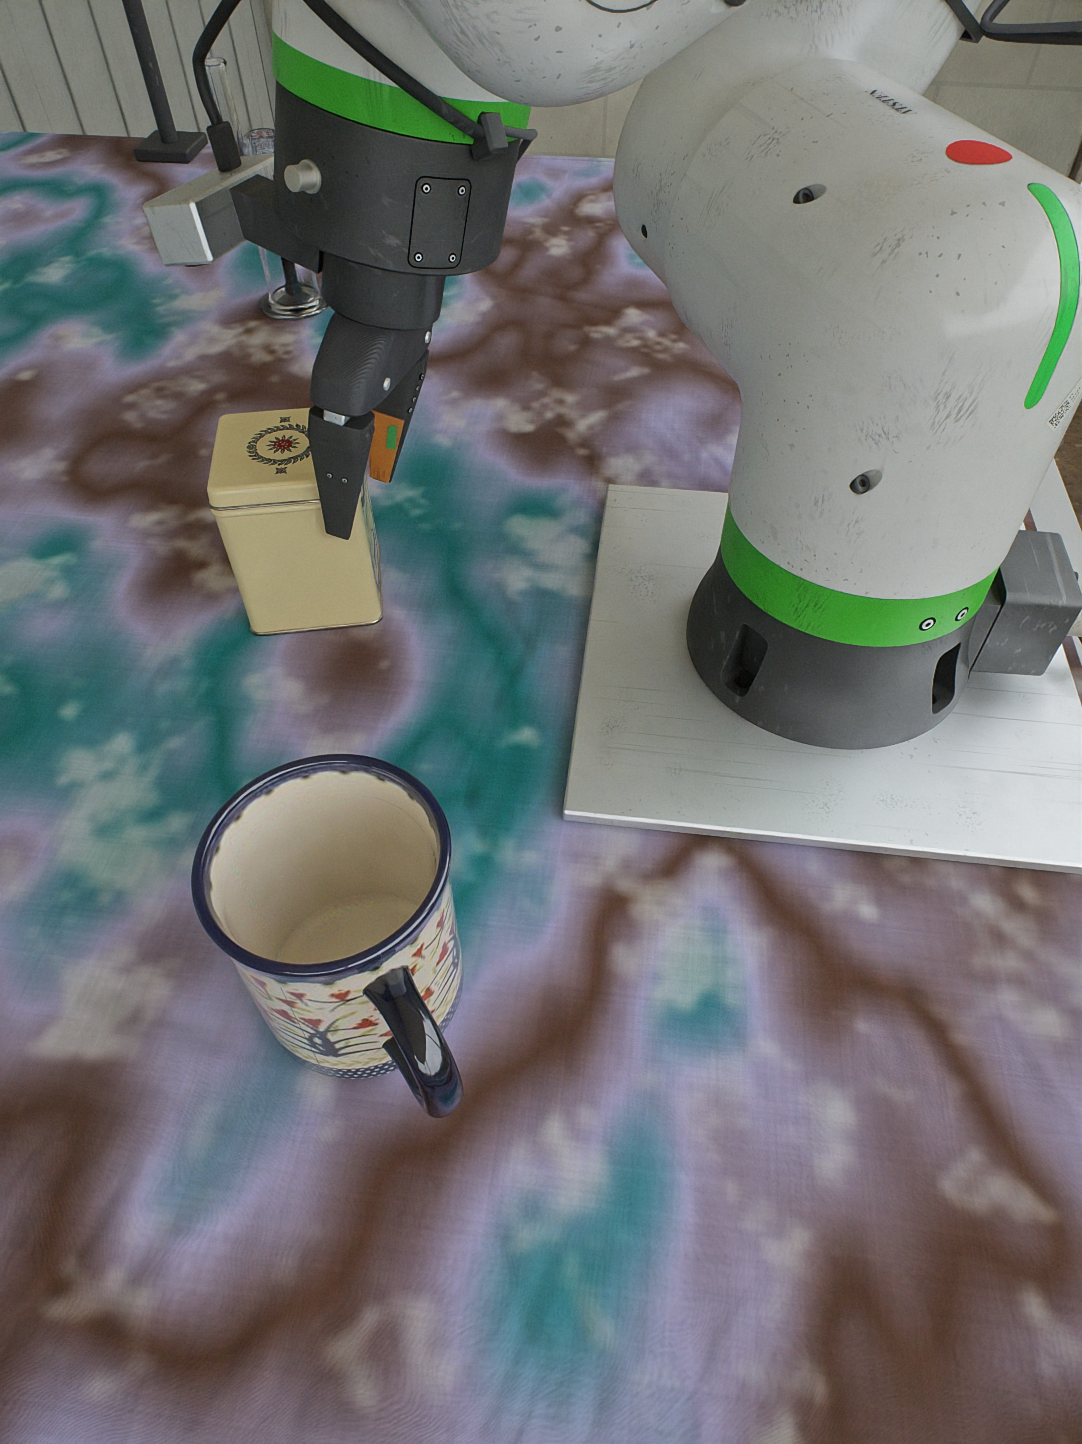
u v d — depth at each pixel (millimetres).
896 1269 344
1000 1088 385
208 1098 384
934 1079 388
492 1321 334
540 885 447
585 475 656
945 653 483
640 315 802
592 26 231
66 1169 367
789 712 481
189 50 2044
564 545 607
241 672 536
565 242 893
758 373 401
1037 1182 363
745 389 422
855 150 364
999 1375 323
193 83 2061
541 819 471
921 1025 403
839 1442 312
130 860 456
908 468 371
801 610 444
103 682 532
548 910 438
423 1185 363
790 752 487
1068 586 467
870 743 485
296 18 339
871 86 392
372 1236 351
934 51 441
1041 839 452
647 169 468
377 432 524
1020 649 486
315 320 798
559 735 506
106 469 662
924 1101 382
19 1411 318
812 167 373
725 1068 391
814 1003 409
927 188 338
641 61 251
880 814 462
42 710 518
